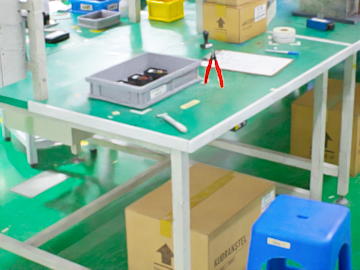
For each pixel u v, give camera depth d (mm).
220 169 3320
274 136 4422
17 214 3619
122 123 2457
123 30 3504
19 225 3521
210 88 2746
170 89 2681
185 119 2477
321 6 3606
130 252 3077
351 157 3875
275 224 2543
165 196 3101
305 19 3623
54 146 4357
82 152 4272
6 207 3686
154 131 2391
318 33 3392
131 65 2844
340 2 3544
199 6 3391
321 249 2437
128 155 4223
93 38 3393
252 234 2545
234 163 4098
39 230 3476
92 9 3749
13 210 3657
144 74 2793
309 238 2454
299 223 2545
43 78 2649
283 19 3627
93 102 2641
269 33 3403
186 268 2537
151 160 4157
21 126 3623
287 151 4225
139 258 3058
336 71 5488
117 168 4072
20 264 3209
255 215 3095
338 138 3882
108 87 2622
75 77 2898
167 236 2929
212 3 3292
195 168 3335
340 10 3557
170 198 3084
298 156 4043
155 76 2771
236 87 2750
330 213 2601
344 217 2578
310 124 3945
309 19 3480
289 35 3245
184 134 2364
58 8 4206
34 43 2597
